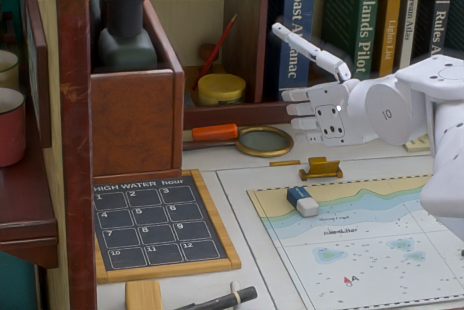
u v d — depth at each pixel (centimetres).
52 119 115.2
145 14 113.1
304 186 149.3
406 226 142.0
